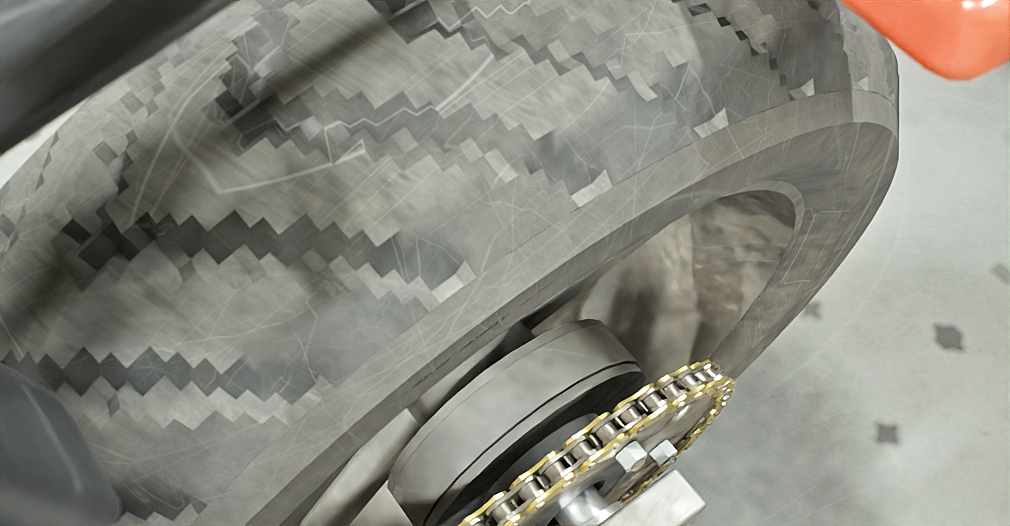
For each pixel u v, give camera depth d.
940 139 1.023
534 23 0.316
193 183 0.294
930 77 1.058
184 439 0.297
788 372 0.922
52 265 0.303
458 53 0.305
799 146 0.391
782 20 0.367
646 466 0.628
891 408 0.901
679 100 0.336
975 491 0.863
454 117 0.301
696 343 0.720
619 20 0.326
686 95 0.338
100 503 0.144
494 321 0.320
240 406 0.298
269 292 0.290
